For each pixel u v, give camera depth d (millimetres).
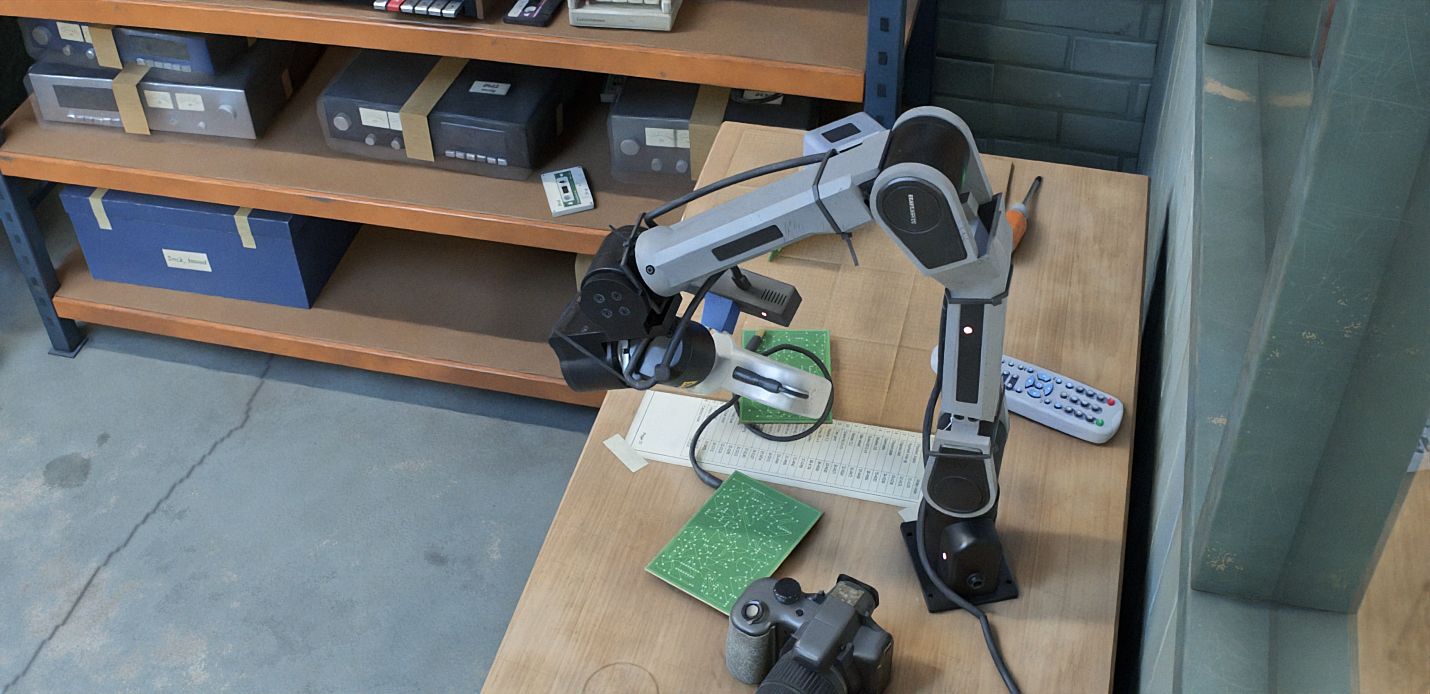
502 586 2415
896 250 1658
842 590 1222
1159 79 2260
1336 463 900
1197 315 1211
